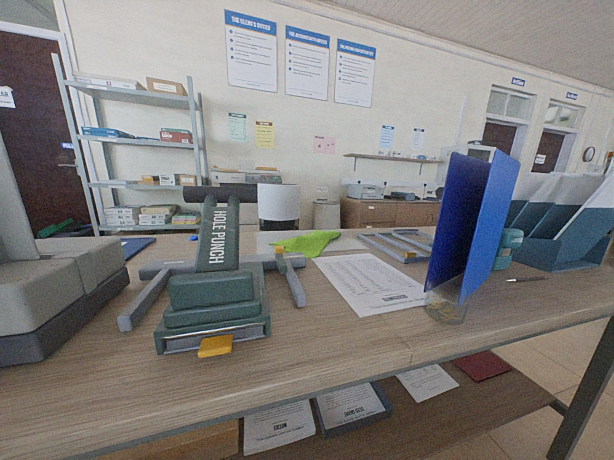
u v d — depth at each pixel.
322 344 0.314
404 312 0.400
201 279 0.269
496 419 0.699
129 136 1.962
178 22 1.997
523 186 0.713
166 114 2.148
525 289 0.513
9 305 0.236
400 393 0.771
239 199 0.411
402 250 0.766
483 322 0.381
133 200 2.253
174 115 2.169
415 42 2.681
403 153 2.857
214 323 0.290
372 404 0.723
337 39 2.416
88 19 1.825
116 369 0.260
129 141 1.796
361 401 0.731
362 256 0.679
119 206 2.057
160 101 1.953
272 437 0.606
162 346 0.278
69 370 0.256
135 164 2.179
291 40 2.289
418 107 2.933
